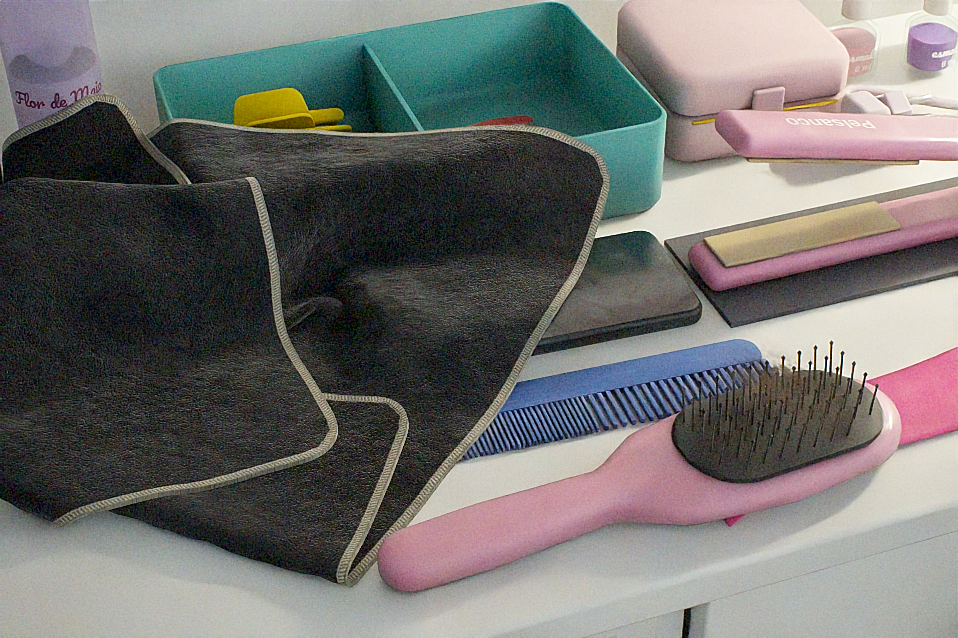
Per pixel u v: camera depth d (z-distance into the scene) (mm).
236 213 690
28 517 626
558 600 587
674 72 813
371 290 724
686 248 770
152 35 842
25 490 617
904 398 677
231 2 847
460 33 869
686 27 851
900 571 653
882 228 754
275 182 720
